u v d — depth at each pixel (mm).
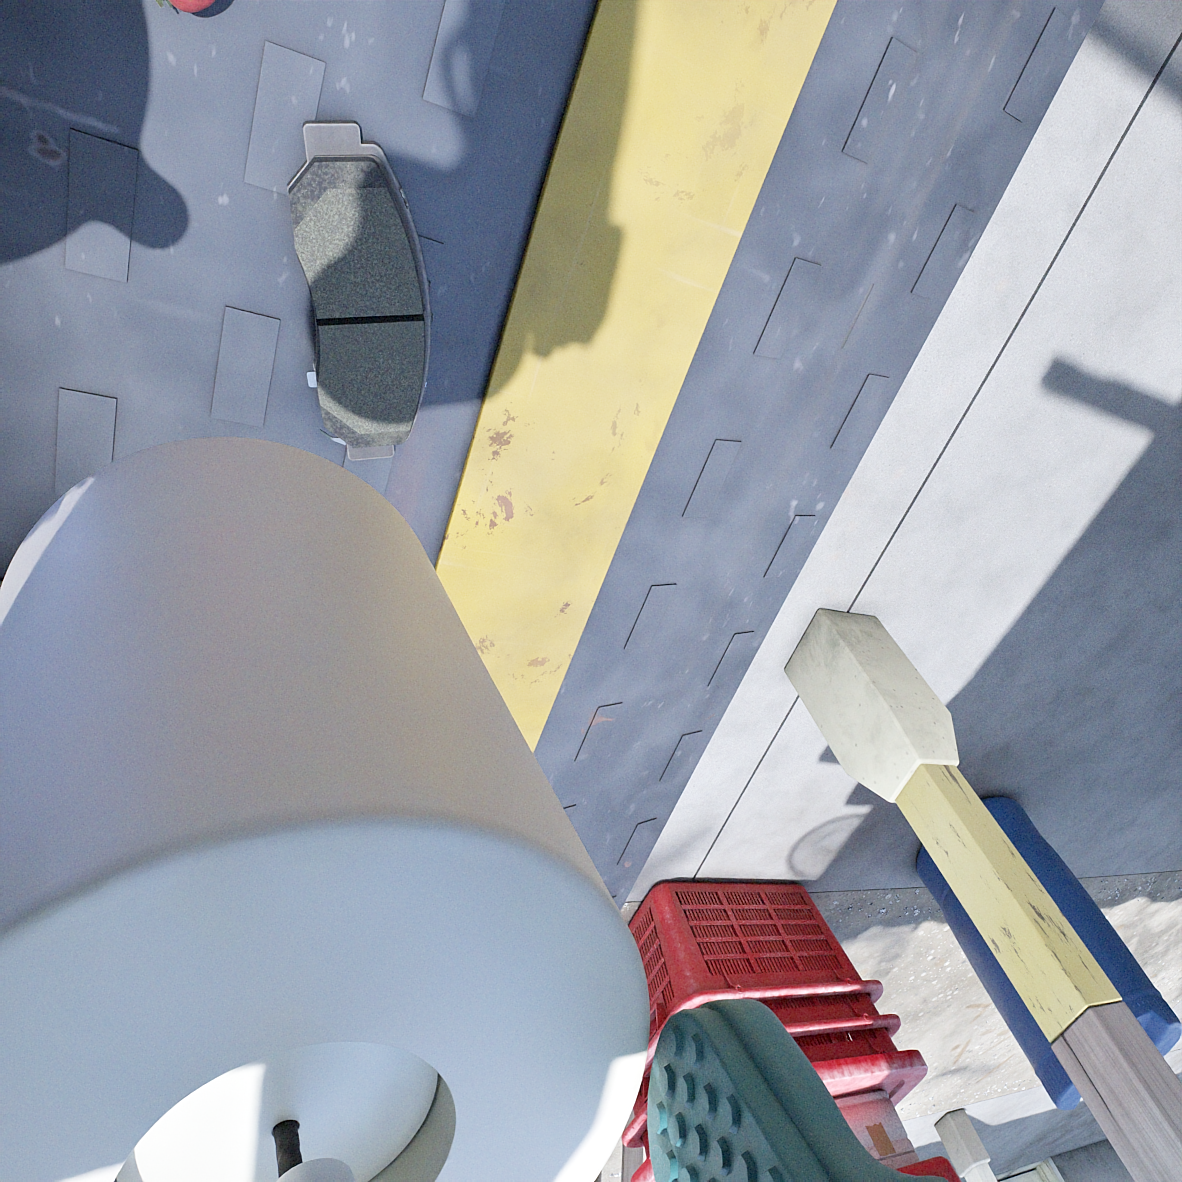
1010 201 1339
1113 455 1764
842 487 613
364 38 333
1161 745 2608
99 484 132
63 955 62
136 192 337
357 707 83
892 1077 1958
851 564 1698
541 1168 95
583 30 356
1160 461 1825
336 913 71
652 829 774
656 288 425
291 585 102
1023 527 1802
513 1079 88
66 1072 65
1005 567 1860
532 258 397
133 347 370
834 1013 2033
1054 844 2760
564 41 357
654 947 2057
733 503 550
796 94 393
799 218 438
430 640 107
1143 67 1277
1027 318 1484
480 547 479
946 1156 4667
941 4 407
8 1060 63
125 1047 67
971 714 2156
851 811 2239
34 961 61
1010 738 2285
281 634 91
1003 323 1473
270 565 106
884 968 2886
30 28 302
